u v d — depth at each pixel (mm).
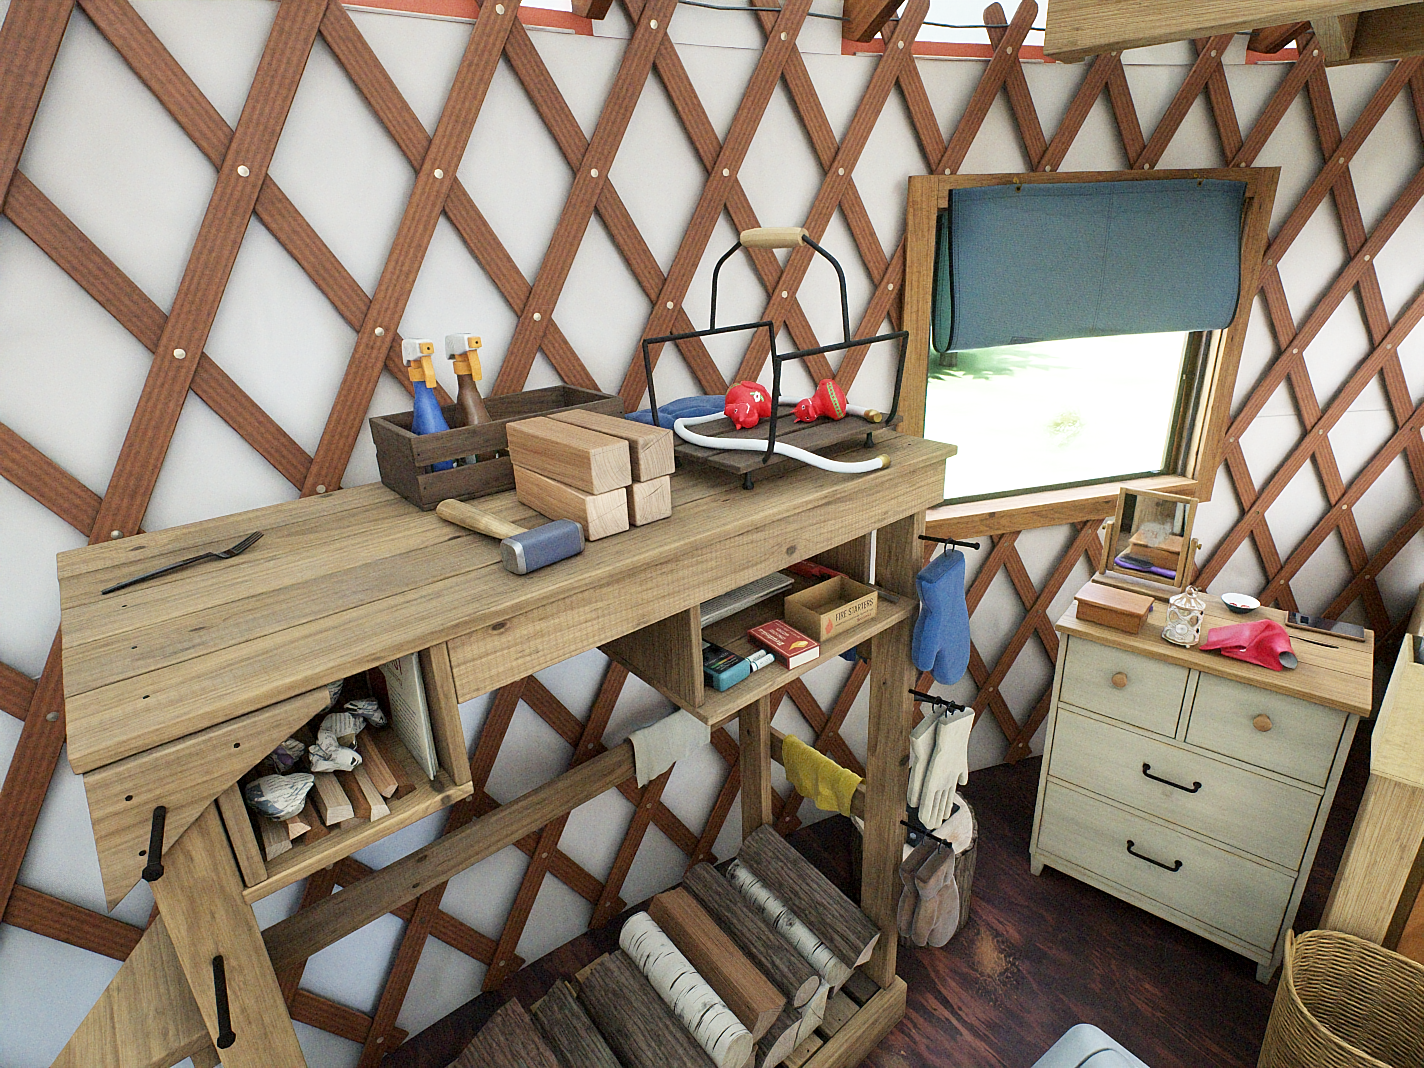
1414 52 1580
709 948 1710
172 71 1091
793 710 2255
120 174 1106
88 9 1021
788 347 1866
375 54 1263
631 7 1437
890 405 2049
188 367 1184
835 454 1290
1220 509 2480
